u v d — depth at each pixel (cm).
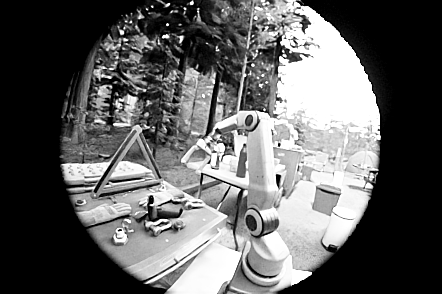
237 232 147.5
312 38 942.7
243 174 100.2
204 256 60.6
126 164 102.0
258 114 41.7
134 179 89.9
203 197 220.0
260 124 41.0
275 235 35.7
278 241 34.3
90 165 82.4
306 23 960.2
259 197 37.5
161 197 74.2
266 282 29.3
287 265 36.9
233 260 60.3
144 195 78.5
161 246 45.2
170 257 42.9
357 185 424.9
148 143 361.5
